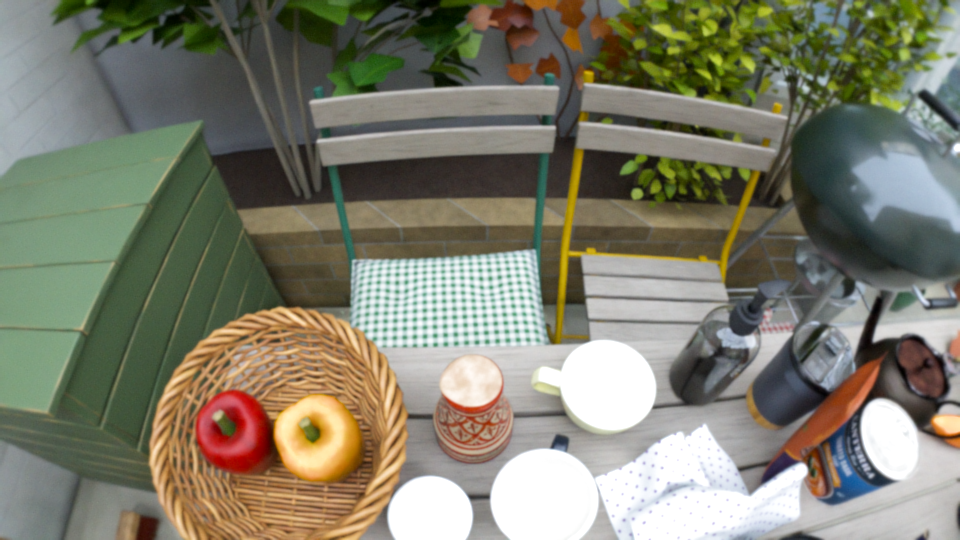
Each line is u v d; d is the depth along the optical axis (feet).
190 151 2.611
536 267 3.045
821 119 2.356
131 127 4.259
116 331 1.923
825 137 2.244
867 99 3.268
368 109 2.339
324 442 1.163
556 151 4.684
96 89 3.580
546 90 2.342
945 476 1.285
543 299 4.717
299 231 3.784
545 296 4.676
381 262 2.981
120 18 2.290
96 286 1.767
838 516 1.252
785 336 1.741
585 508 1.222
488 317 2.709
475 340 2.614
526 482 1.360
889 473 1.006
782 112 4.472
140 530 2.968
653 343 1.725
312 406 1.212
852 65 2.745
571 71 4.112
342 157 2.533
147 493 3.353
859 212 2.030
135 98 3.966
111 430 1.806
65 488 3.108
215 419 1.131
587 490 1.226
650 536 1.132
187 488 1.118
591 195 4.269
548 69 3.920
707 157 2.648
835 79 3.015
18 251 1.920
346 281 4.375
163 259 2.412
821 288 3.026
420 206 3.964
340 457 1.154
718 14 2.885
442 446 1.439
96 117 3.656
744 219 4.001
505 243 4.020
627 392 1.536
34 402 1.371
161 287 2.360
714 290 3.044
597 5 3.561
